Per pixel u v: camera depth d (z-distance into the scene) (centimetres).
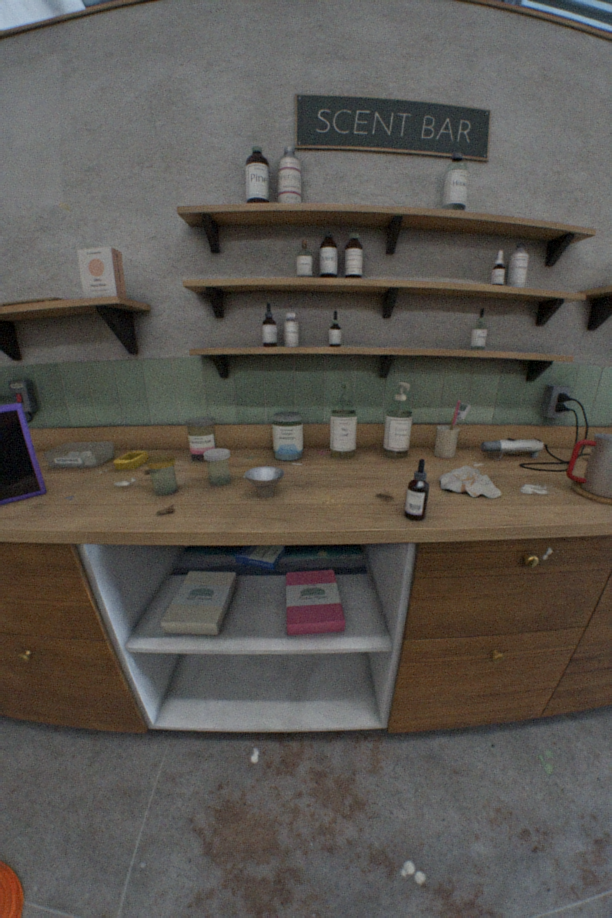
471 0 70.2
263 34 75.3
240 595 106.4
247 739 105.0
